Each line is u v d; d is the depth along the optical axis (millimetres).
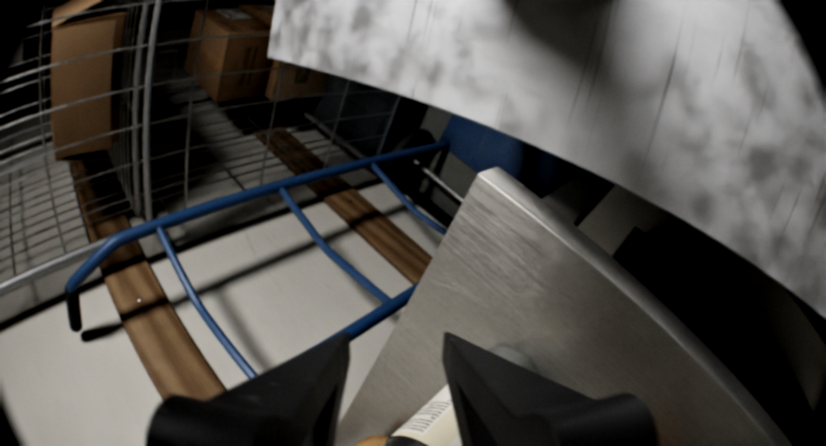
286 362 93
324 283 956
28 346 484
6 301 504
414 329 330
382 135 1196
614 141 232
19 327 493
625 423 53
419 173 1387
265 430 54
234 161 1176
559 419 55
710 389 184
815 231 148
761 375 615
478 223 260
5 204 647
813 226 149
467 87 286
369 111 1207
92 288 664
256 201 1079
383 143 1215
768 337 608
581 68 229
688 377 193
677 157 207
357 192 1247
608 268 222
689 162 203
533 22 236
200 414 52
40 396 437
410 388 359
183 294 771
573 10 216
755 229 182
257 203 1075
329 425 95
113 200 834
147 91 539
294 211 790
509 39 252
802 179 148
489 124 285
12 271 557
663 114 204
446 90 297
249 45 976
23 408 395
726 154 184
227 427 51
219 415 53
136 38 1690
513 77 261
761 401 535
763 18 131
